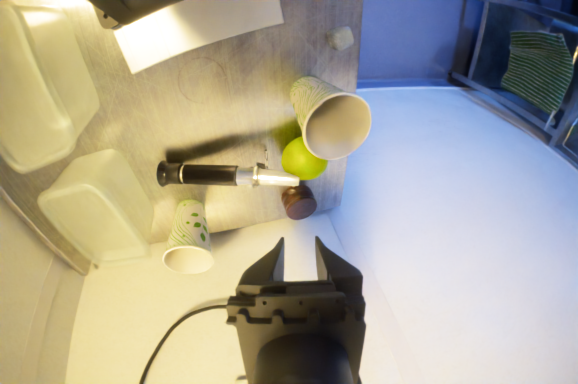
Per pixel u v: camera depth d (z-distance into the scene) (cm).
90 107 23.8
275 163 38.1
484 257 39.7
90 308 34.0
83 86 21.8
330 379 8.4
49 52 17.3
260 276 13.9
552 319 25.4
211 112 29.7
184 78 25.8
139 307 35.7
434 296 35.5
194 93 27.4
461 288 35.7
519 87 77.4
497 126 86.1
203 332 33.3
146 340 31.2
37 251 27.5
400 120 87.1
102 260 43.0
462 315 31.8
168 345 31.0
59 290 30.3
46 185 27.9
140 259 43.9
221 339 32.5
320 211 53.1
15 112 19.2
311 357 9.6
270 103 31.1
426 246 43.9
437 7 99.7
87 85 21.9
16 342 16.4
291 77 29.4
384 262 42.2
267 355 10.5
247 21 22.0
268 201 43.5
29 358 17.3
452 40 115.4
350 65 30.0
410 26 106.3
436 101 105.0
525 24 92.2
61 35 16.8
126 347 29.6
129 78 23.5
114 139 27.8
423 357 27.9
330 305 11.7
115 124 26.5
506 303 31.2
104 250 41.2
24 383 13.9
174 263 33.6
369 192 57.0
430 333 30.7
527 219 45.3
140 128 28.1
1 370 11.4
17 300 19.8
